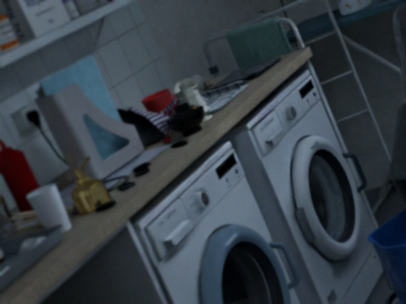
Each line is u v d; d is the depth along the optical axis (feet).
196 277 9.564
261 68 12.340
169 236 9.281
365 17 14.219
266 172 11.234
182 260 9.440
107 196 9.114
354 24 15.833
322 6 15.909
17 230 9.282
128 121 11.054
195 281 9.534
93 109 10.111
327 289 11.752
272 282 10.573
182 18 14.408
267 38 13.321
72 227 8.781
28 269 8.056
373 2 14.685
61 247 8.289
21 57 10.196
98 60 12.437
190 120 10.383
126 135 10.411
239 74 12.745
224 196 10.367
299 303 11.110
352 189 12.703
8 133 10.792
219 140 11.295
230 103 11.313
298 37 13.006
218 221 10.130
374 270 12.990
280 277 10.609
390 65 14.838
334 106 16.440
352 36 15.913
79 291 9.322
